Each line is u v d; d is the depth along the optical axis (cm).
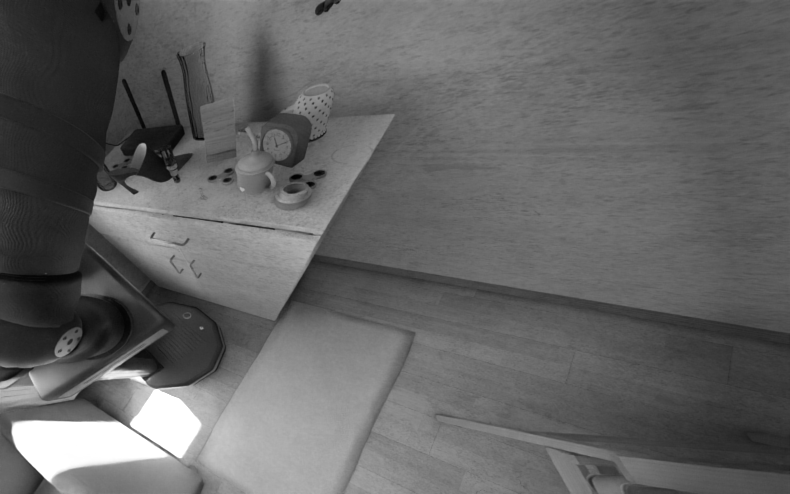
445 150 63.0
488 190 68.2
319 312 124.4
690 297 75.3
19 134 14.4
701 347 81.9
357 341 113.5
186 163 65.7
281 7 50.0
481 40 44.4
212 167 61.6
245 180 48.9
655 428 77.7
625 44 39.4
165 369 111.8
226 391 122.2
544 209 67.4
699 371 79.9
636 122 46.6
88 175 18.2
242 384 120.9
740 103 40.5
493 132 56.0
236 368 125.5
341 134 53.1
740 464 54.8
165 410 127.4
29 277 19.3
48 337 23.2
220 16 54.9
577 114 48.5
